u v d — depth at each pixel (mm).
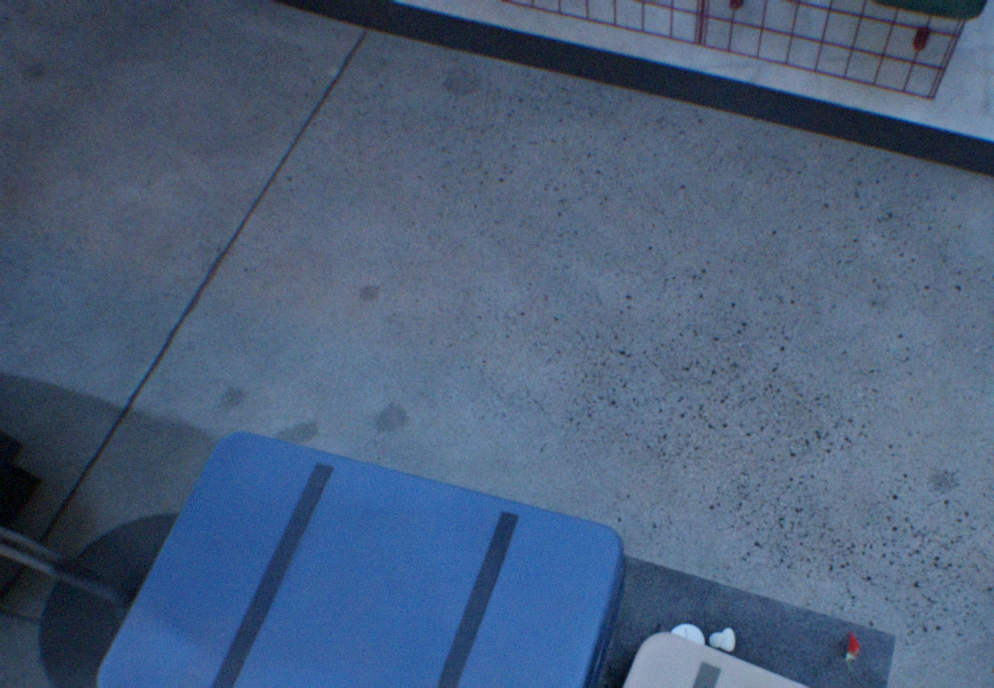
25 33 2169
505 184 2032
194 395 1793
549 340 1858
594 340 1859
